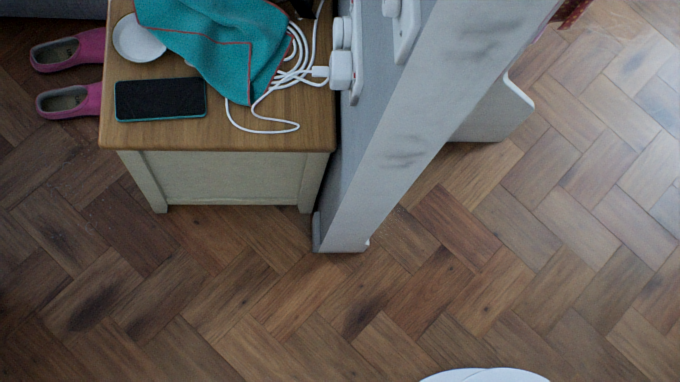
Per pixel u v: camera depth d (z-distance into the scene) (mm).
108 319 1674
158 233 1741
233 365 1682
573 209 1893
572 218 1886
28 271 1680
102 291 1689
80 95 1792
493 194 1876
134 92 1215
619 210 1909
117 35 1235
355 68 1007
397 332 1750
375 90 893
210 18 1256
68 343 1649
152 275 1713
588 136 1955
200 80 1236
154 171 1435
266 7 1291
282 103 1253
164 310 1695
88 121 1792
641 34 2062
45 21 1847
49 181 1741
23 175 1737
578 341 1801
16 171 1737
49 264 1690
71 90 1763
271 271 1751
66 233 1714
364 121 986
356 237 1591
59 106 1779
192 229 1754
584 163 1932
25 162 1746
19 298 1662
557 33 2029
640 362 1807
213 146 1219
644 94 2011
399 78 738
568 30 2035
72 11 1775
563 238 1868
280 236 1776
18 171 1738
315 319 1734
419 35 645
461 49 672
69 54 1819
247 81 1237
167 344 1676
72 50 1822
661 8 2094
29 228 1706
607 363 1796
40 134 1768
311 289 1752
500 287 1813
